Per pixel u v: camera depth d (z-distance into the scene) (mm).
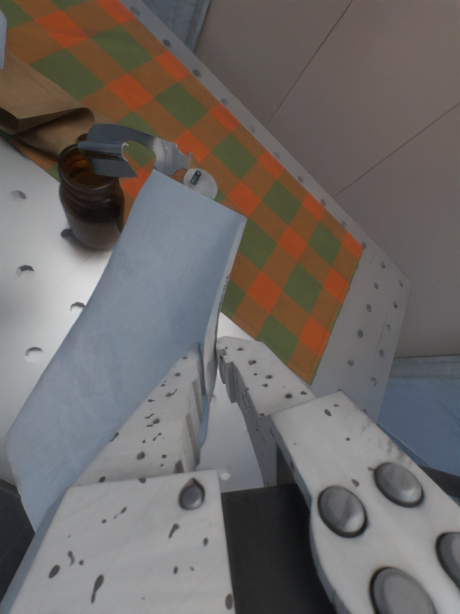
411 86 377
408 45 348
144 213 157
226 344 101
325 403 54
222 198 338
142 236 161
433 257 558
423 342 772
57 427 169
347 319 392
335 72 407
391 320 438
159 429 65
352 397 362
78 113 260
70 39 294
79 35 300
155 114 322
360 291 419
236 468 270
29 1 282
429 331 726
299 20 382
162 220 151
